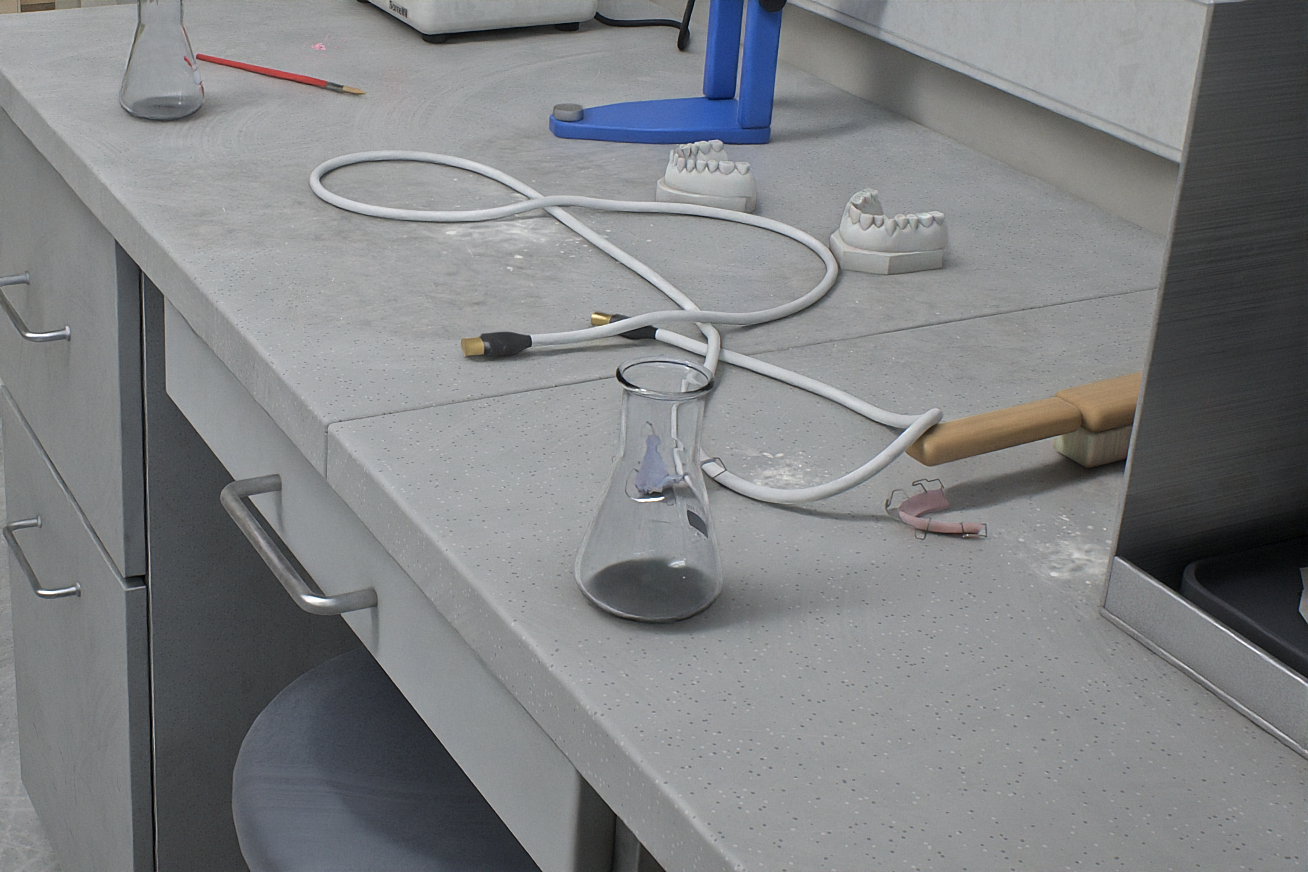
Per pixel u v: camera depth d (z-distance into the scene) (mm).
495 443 1020
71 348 1616
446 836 1172
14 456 1880
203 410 1304
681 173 1343
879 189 1400
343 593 1059
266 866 1187
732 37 1530
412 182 1390
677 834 750
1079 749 783
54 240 1621
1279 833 736
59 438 1698
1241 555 878
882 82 1589
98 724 1707
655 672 828
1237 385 857
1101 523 956
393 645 1048
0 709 2386
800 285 1230
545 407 1061
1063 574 908
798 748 780
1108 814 745
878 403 1075
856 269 1252
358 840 1171
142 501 1540
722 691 816
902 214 1354
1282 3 787
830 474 997
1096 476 1001
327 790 1210
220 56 1674
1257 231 828
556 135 1490
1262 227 828
